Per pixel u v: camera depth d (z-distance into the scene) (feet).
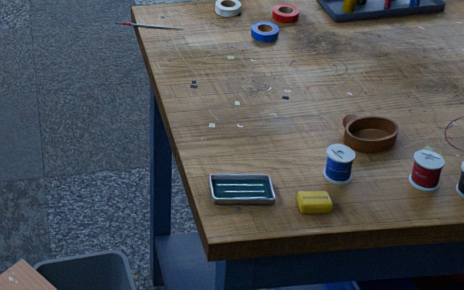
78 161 8.769
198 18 5.824
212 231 3.979
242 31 5.640
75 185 8.434
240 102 4.904
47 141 9.094
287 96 4.943
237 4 5.862
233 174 4.271
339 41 5.479
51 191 8.368
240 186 4.232
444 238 4.045
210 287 6.417
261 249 3.967
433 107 4.807
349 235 3.975
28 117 9.505
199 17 5.837
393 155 4.440
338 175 4.228
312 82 5.066
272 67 5.228
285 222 4.020
